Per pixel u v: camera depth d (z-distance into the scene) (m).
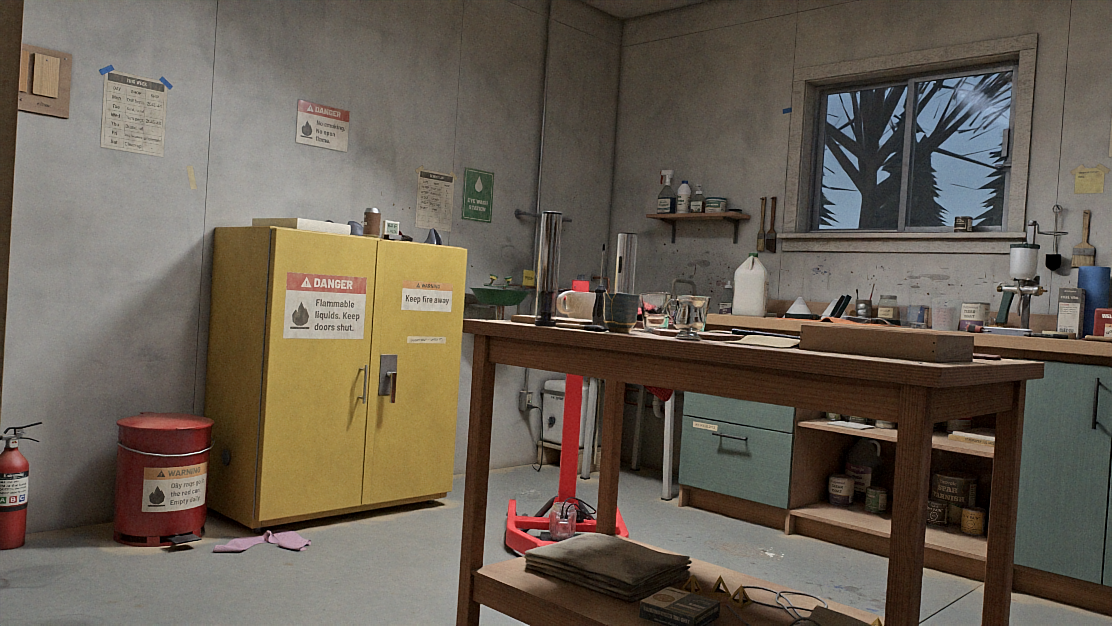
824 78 4.177
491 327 2.132
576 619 1.946
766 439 3.626
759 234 4.375
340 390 3.249
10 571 2.571
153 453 2.874
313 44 3.616
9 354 2.867
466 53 4.220
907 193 3.981
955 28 3.760
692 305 1.789
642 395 4.693
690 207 4.694
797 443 3.574
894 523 1.445
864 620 1.999
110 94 3.048
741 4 4.516
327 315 3.190
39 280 2.919
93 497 3.084
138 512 2.875
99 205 3.044
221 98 3.342
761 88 4.416
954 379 1.429
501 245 4.463
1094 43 3.391
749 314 3.983
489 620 2.429
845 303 3.569
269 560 2.823
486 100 4.332
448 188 4.184
